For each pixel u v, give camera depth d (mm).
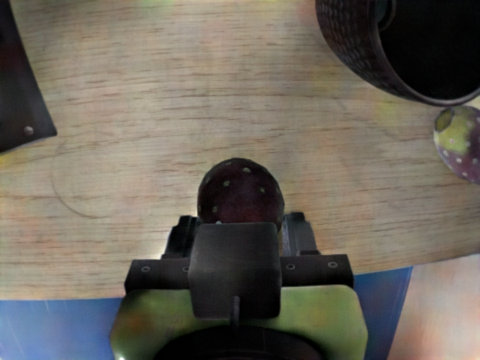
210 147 302
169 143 297
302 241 222
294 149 312
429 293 850
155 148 297
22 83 241
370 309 471
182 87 283
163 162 302
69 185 298
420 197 345
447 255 376
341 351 155
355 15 188
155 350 158
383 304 471
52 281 327
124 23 260
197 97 287
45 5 245
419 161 331
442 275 800
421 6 263
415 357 897
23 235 308
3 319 409
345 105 303
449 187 346
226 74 283
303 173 320
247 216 240
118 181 302
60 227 310
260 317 163
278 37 278
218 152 304
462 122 281
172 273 193
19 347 427
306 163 317
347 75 295
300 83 293
